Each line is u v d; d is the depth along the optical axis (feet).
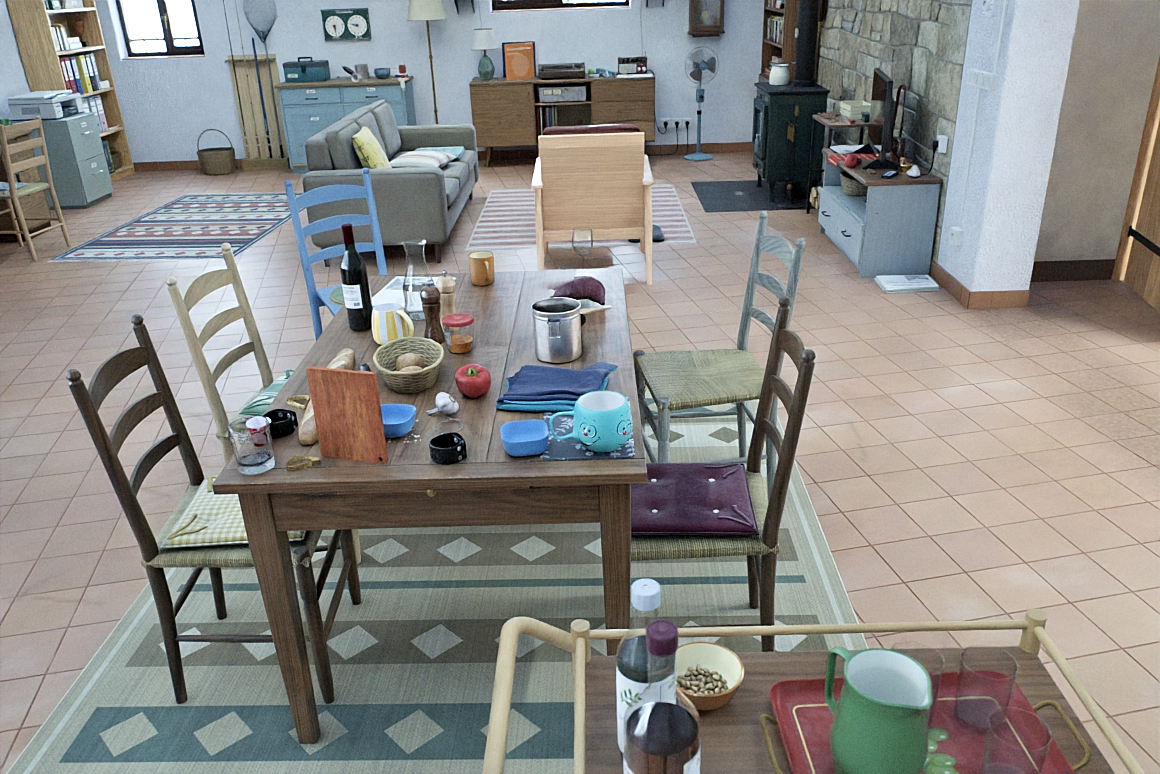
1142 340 14.191
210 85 28.970
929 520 9.829
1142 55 15.260
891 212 16.936
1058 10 13.766
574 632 4.355
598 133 16.700
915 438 11.525
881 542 9.487
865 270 17.401
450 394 7.251
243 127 29.150
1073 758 3.805
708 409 12.454
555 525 9.962
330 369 6.061
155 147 29.778
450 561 9.413
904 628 4.358
